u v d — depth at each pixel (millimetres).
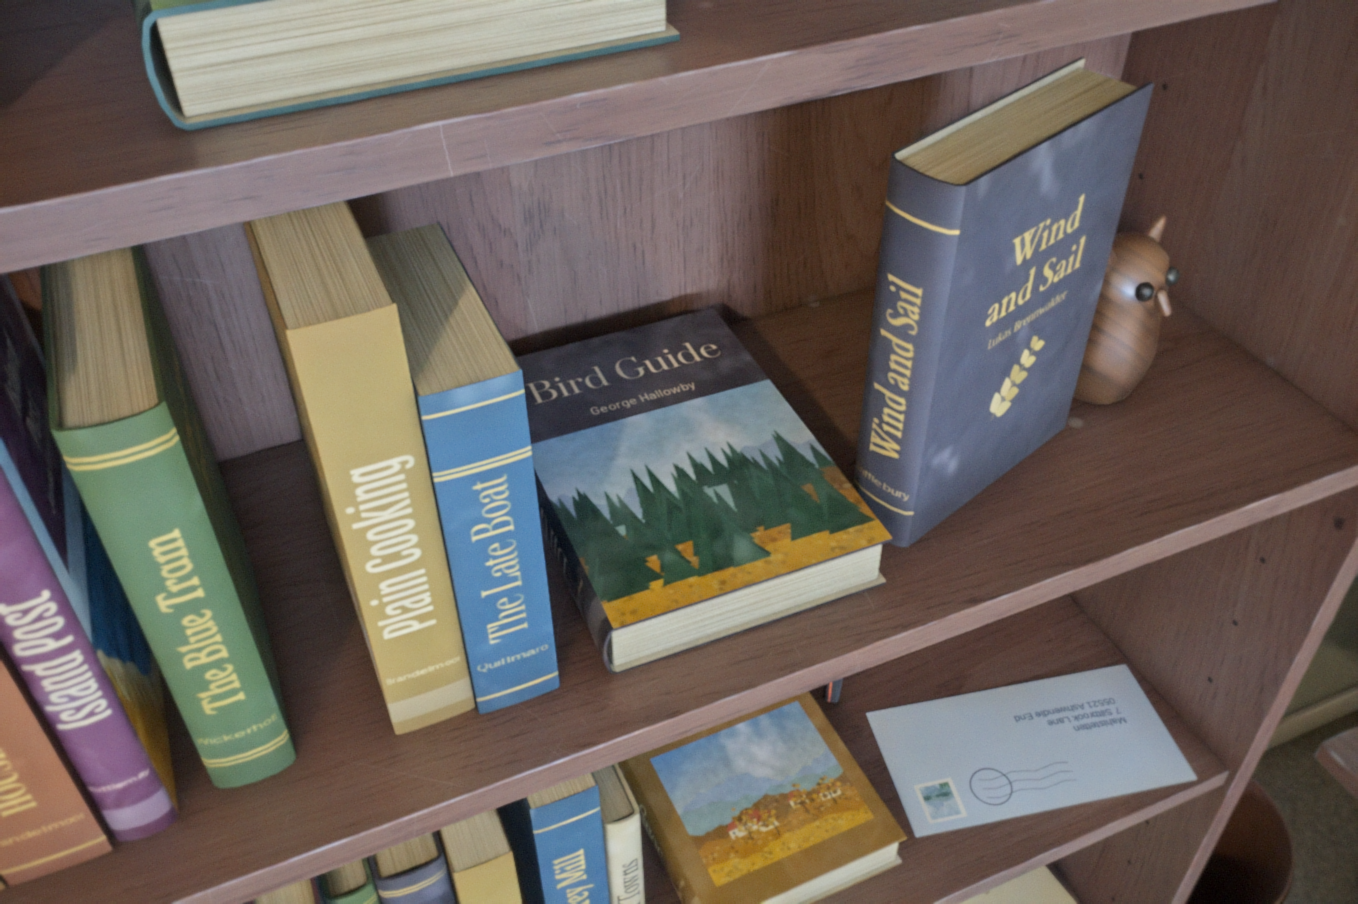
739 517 623
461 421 462
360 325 424
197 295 644
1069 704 955
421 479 478
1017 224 558
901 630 609
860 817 847
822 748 890
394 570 501
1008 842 868
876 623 613
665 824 845
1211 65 744
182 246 624
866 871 849
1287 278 735
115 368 439
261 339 675
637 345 735
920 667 987
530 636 553
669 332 745
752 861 823
